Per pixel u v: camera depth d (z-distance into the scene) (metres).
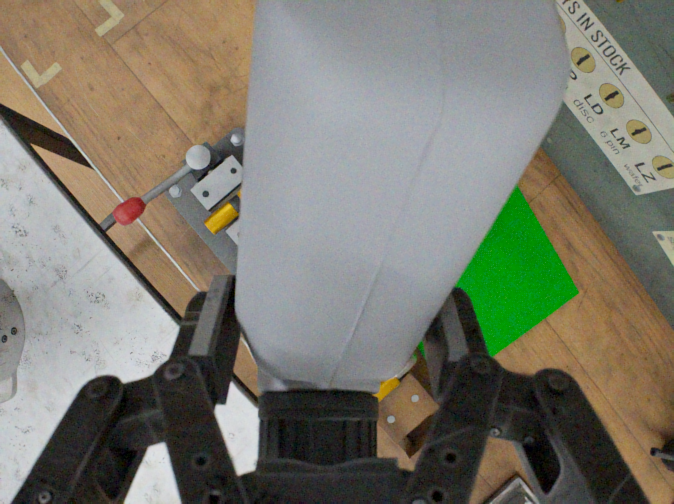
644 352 0.569
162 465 0.506
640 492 0.088
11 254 0.487
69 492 0.090
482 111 0.074
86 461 0.096
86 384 0.113
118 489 0.110
